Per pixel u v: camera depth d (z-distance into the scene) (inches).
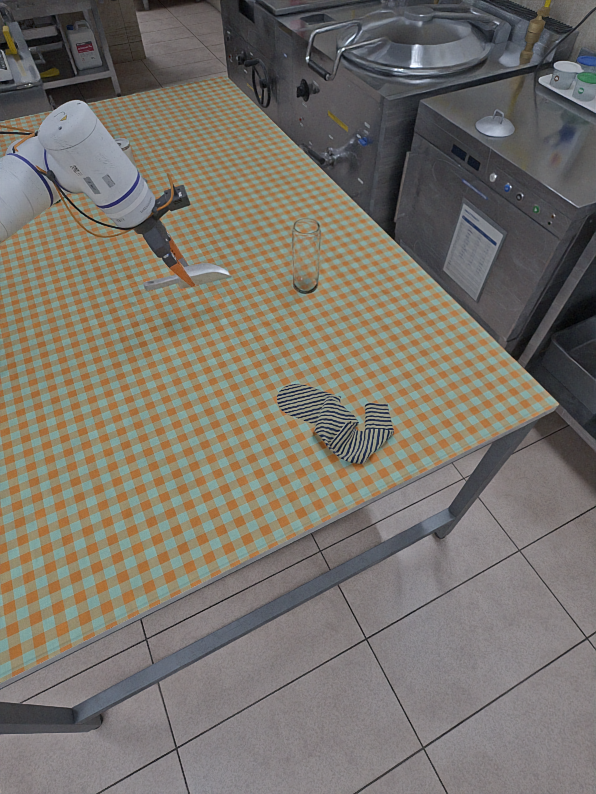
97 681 55.79
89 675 56.15
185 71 159.64
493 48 77.54
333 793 49.72
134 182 32.84
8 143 64.65
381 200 80.04
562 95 66.82
